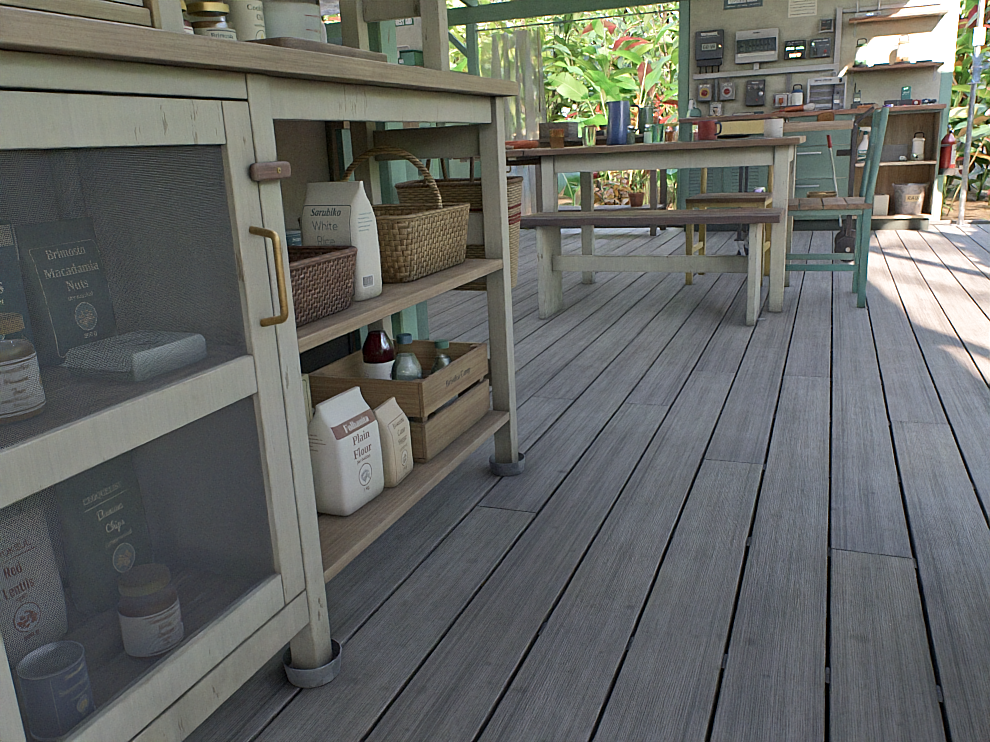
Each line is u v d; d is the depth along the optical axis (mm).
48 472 794
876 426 2216
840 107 6468
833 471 1939
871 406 2376
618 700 1185
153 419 916
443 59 1819
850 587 1446
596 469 2020
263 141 1066
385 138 1936
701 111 6989
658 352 3089
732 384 2696
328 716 1182
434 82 1452
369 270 1441
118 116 849
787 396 2502
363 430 1463
